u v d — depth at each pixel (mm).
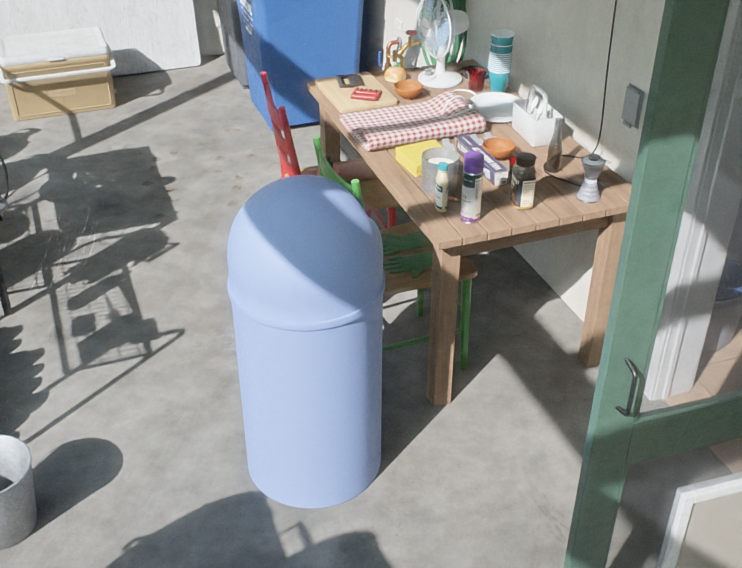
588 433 2059
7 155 5118
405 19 5050
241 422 3393
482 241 3149
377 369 2918
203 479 3162
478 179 2995
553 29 3668
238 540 2950
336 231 2571
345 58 5246
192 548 2922
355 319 2682
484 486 3145
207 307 3972
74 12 5786
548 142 3557
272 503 3077
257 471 3078
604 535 2254
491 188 3284
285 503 3067
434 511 3054
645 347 1930
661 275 1829
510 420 3412
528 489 3136
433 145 3458
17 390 3527
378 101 3843
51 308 3958
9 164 5031
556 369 3652
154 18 5967
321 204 2588
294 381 2755
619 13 3228
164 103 5702
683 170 1699
